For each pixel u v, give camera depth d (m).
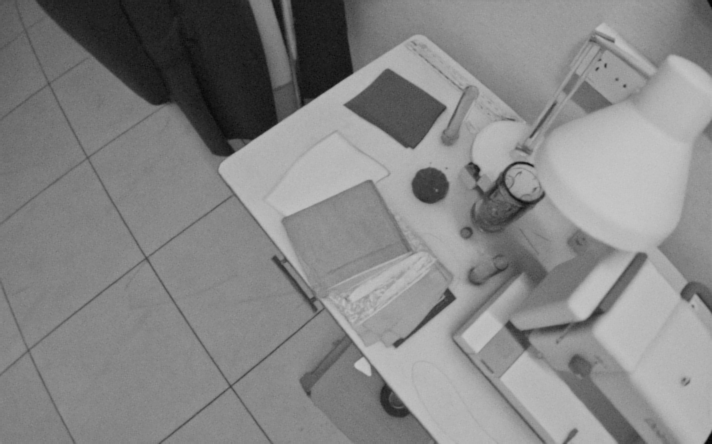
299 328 1.302
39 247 1.387
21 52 1.779
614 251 0.326
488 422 0.529
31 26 1.857
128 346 1.264
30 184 1.487
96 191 1.479
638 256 0.323
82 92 1.666
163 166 1.524
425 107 0.712
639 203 0.245
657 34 0.460
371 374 0.827
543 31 0.616
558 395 0.465
